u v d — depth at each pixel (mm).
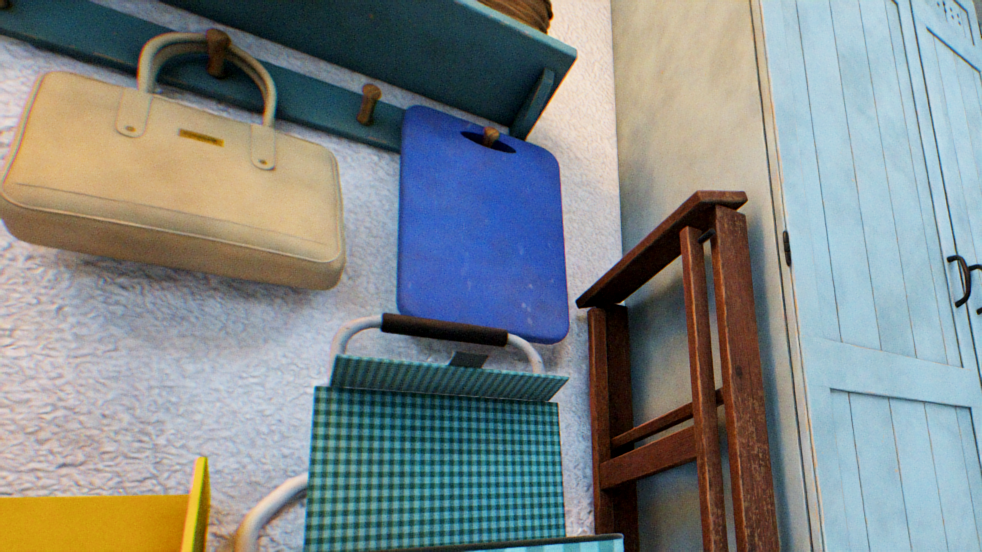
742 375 847
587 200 1283
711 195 880
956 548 1000
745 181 985
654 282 1182
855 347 942
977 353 1196
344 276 952
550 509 850
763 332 921
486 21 967
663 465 893
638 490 1166
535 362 924
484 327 888
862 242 1035
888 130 1186
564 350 1167
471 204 1031
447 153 1032
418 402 791
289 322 890
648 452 928
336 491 704
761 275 935
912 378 1025
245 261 798
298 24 934
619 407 1134
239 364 841
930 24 1427
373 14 933
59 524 679
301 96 950
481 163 1068
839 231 998
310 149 870
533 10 1050
